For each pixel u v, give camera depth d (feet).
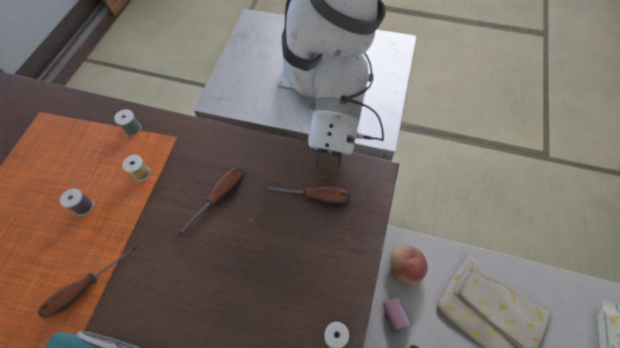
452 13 7.751
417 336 2.500
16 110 2.288
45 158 2.116
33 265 1.827
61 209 1.966
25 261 1.838
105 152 2.130
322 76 1.858
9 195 2.009
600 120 6.415
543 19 7.637
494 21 7.615
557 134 6.294
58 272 1.809
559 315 2.554
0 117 2.264
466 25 7.575
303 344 1.646
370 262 1.813
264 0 8.036
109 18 7.807
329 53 1.704
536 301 2.598
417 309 2.581
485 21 7.618
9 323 1.704
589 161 6.039
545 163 6.033
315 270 1.799
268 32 3.051
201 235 1.892
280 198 1.983
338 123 1.867
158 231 1.905
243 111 2.670
